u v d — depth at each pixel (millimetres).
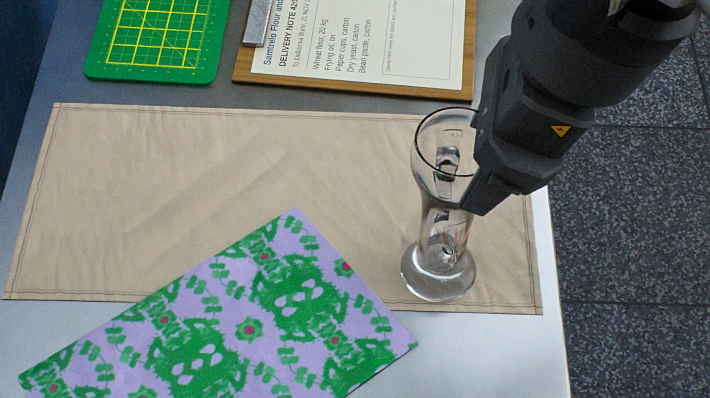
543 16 552
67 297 814
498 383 777
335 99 949
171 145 911
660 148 1873
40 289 818
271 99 947
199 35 992
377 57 976
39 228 853
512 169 609
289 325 801
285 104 944
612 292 1683
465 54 982
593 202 1795
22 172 890
